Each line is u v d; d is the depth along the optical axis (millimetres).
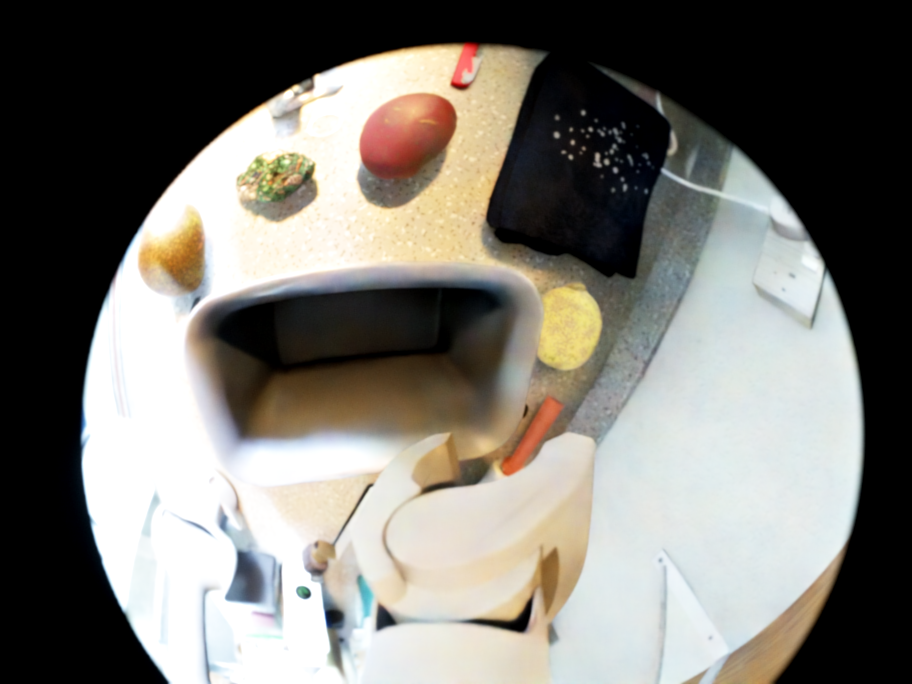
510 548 94
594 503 420
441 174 205
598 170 195
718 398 271
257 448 182
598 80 112
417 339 300
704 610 233
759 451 219
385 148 137
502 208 213
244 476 169
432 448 167
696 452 293
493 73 129
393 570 89
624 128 162
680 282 296
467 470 446
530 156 177
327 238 210
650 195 249
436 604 89
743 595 198
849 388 108
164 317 169
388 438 214
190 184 102
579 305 272
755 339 223
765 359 213
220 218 147
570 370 398
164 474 258
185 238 109
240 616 517
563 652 405
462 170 207
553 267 300
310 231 200
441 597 92
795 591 138
